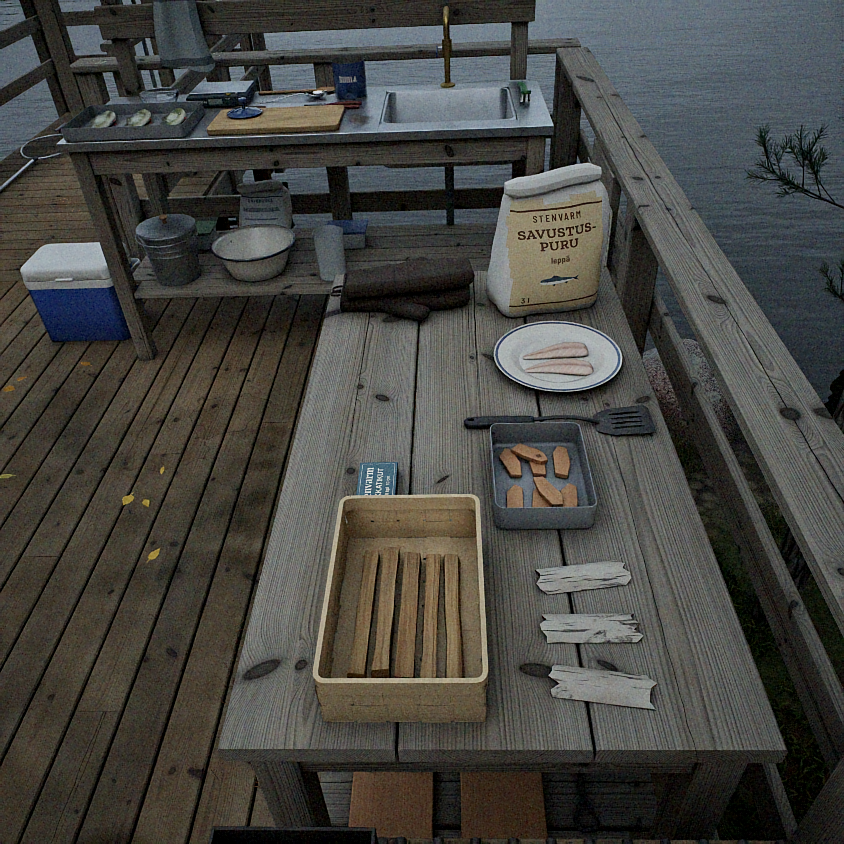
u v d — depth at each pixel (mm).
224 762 1672
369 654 952
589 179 1483
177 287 2843
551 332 1516
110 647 1925
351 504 1062
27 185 4642
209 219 4436
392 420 1335
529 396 1374
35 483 2440
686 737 851
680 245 1435
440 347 1518
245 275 2819
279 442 2552
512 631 974
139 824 1574
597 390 1379
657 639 955
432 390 1402
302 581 1055
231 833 778
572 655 942
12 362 3028
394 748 859
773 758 847
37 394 2842
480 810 1309
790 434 985
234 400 2755
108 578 2109
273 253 3006
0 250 3895
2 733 1750
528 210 1482
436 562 1046
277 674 939
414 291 1599
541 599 1012
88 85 2941
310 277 2860
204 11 2665
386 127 2416
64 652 1920
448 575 1025
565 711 883
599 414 1317
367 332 1576
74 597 2060
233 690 924
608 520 1121
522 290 1542
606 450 1246
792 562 2170
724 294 1281
